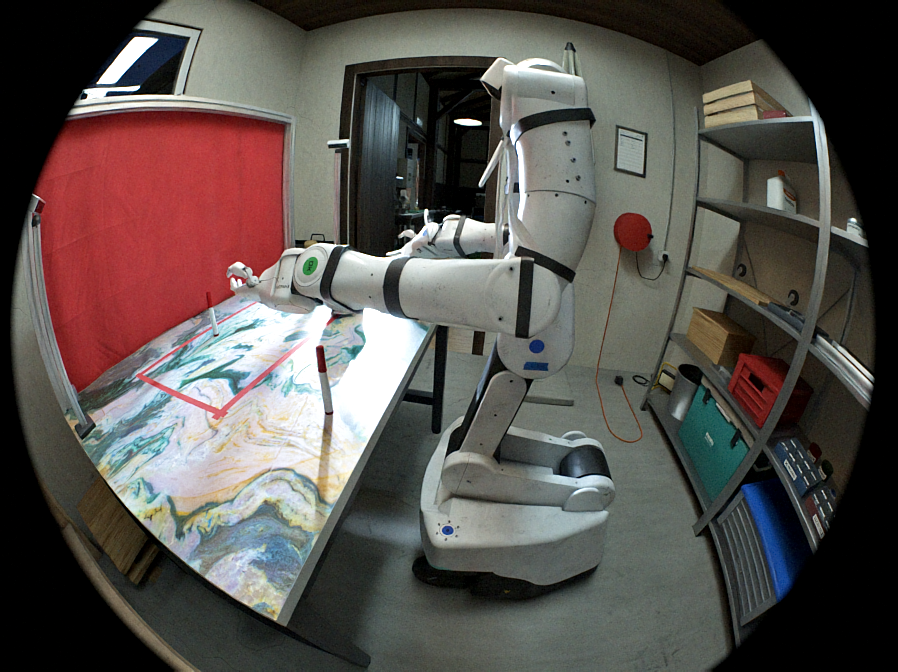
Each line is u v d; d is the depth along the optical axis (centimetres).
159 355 61.6
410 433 156.9
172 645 27.1
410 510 113.8
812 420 57.4
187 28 57.1
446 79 519.1
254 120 92.1
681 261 183.5
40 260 16.2
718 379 106.7
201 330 77.2
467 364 224.6
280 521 31.2
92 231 38.7
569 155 29.5
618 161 167.1
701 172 153.8
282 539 28.9
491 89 50.4
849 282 36.8
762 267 107.5
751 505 61.1
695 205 124.1
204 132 69.9
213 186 83.7
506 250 69.2
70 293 34.3
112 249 47.9
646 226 169.5
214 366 61.1
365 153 215.5
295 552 27.7
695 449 115.7
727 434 93.6
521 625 68.1
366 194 233.8
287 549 27.8
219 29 78.0
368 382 61.9
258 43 115.2
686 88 128.3
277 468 39.1
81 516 41.5
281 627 46.3
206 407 48.0
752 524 56.2
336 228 125.3
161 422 41.2
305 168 202.1
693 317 144.4
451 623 70.0
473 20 140.9
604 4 93.5
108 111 26.3
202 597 55.5
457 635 65.7
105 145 32.4
